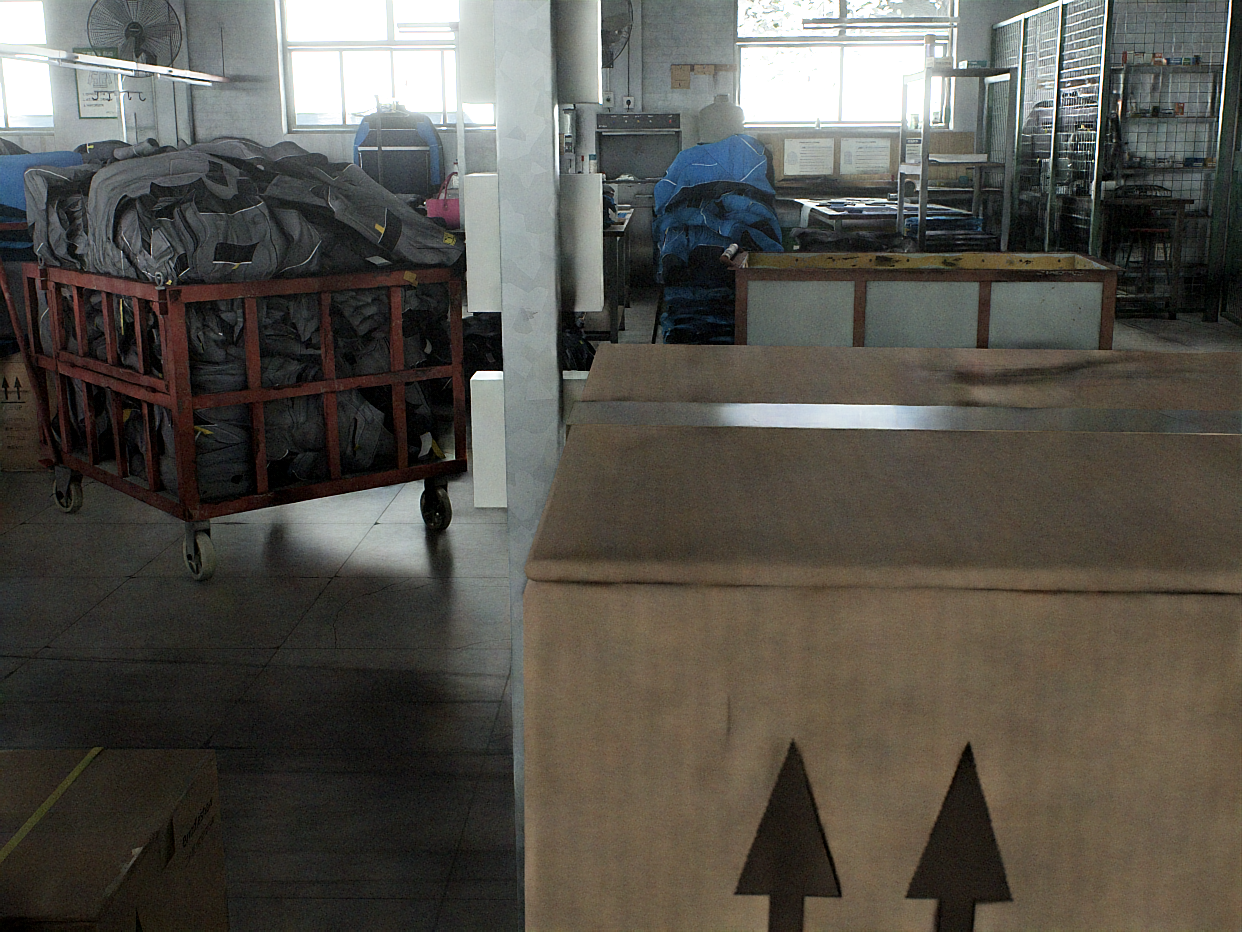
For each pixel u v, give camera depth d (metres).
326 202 3.921
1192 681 0.351
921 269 4.464
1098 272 4.419
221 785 2.579
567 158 11.510
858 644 0.352
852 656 0.352
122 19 11.365
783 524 0.386
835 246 5.814
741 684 0.355
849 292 4.542
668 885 0.368
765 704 0.356
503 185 0.851
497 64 0.836
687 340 5.953
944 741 0.357
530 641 0.354
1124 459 0.471
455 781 2.589
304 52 12.120
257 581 3.794
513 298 0.867
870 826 0.363
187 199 3.743
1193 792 0.358
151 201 3.725
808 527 0.383
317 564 3.945
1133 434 0.513
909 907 0.367
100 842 1.537
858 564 0.350
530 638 0.354
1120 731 0.355
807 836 0.363
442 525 4.233
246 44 11.964
